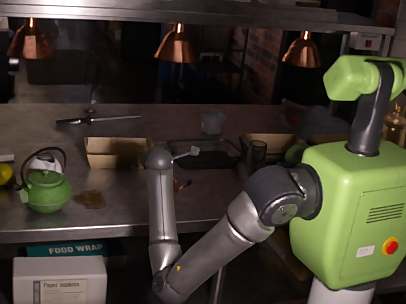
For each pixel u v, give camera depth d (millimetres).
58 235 1585
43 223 1591
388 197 1237
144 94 5944
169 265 1393
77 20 9186
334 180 1192
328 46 9102
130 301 1907
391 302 3028
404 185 1248
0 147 2025
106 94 5806
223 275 1877
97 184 1851
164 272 1370
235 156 2071
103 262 1884
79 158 2018
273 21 2194
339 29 2297
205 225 1725
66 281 1789
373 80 1204
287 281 2118
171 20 2191
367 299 1340
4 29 4291
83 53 7212
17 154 1988
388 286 2151
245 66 5501
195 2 2083
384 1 2450
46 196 1585
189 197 1842
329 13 2268
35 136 2154
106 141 2076
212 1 2113
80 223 1616
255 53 5290
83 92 5785
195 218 1721
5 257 2047
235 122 2555
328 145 1312
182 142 2267
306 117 2513
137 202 1771
